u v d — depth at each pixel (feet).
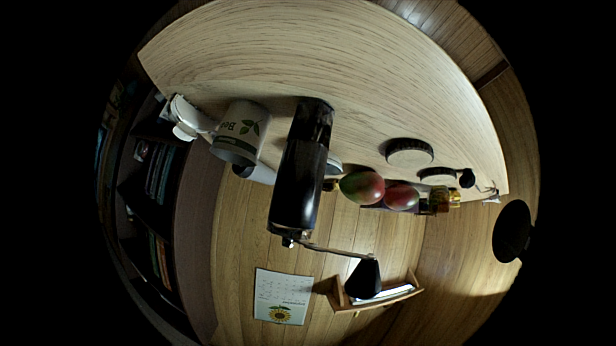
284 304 1.632
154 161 0.934
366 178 0.999
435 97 0.296
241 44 0.238
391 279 2.086
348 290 0.245
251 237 1.830
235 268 1.649
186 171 1.010
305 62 0.318
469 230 1.310
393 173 1.075
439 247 1.886
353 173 1.111
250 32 0.203
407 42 0.174
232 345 0.931
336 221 2.136
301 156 0.407
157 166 0.905
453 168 0.682
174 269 0.684
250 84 0.416
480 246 0.922
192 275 0.968
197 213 1.276
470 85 0.166
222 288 1.480
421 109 0.374
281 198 0.383
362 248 2.122
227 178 1.934
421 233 2.432
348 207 2.220
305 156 0.408
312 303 1.742
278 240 1.906
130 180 0.884
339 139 0.743
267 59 0.308
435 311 1.045
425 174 0.846
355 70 0.318
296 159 0.405
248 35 0.212
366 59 0.271
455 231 1.635
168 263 0.749
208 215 1.558
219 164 1.720
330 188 1.725
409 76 0.273
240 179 1.973
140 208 0.804
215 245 1.660
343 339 1.554
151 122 1.293
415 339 0.829
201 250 1.314
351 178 1.074
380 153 0.794
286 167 0.408
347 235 2.122
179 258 0.806
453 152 0.524
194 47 0.184
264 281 1.682
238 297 1.508
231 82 0.397
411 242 2.335
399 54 0.219
